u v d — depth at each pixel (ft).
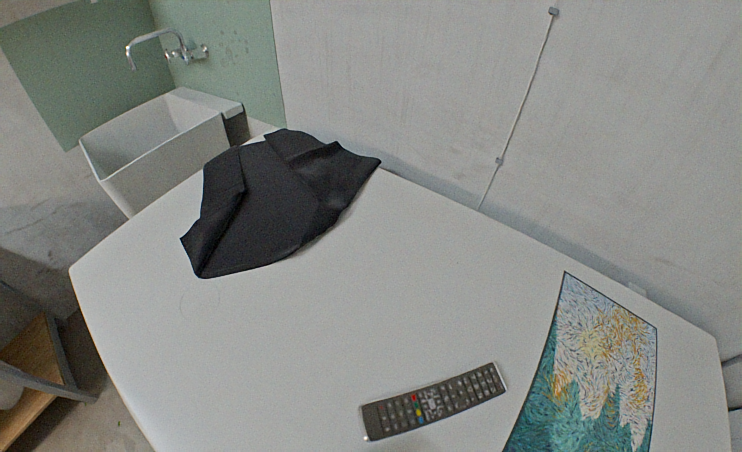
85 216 3.299
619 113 1.033
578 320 1.150
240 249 1.415
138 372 0.899
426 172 2.123
